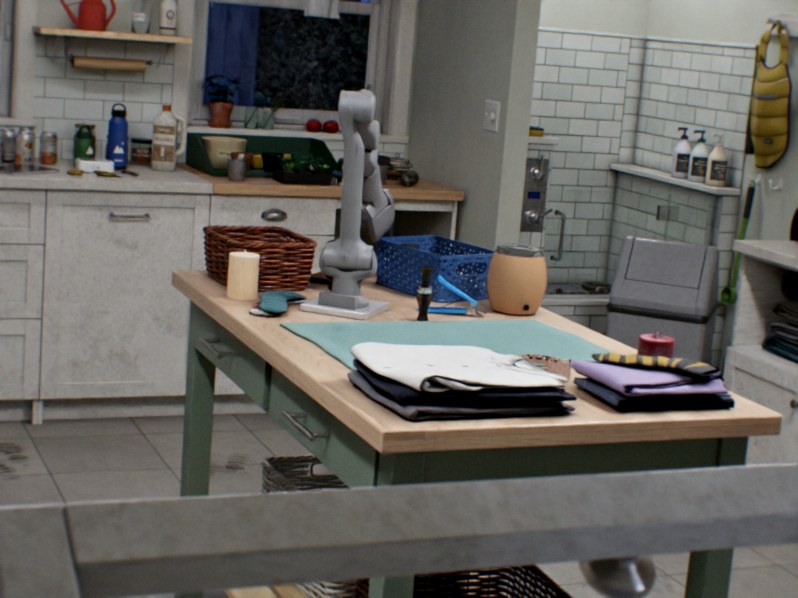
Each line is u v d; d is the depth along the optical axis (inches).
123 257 208.90
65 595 19.07
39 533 19.77
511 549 22.31
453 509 22.20
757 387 195.91
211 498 21.10
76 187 202.86
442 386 96.57
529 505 22.70
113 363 211.43
